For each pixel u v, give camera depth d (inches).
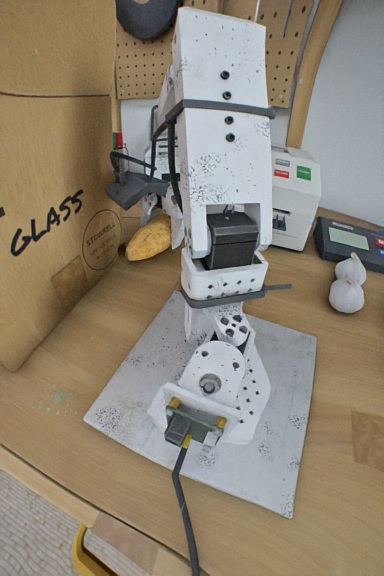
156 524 5.03
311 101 17.76
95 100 7.96
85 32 6.08
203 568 4.53
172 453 6.26
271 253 15.40
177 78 4.38
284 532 4.97
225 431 5.04
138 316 10.89
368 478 5.82
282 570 4.58
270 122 20.45
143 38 16.73
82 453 6.30
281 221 14.35
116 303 11.44
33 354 8.89
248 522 5.11
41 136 6.50
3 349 7.37
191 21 3.68
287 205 13.77
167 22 15.53
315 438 6.86
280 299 12.12
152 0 15.15
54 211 8.33
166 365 8.59
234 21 3.86
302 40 15.38
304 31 14.37
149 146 10.42
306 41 14.95
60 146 7.43
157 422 6.46
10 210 6.44
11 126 5.45
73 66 6.26
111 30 6.75
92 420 6.82
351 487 5.66
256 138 4.85
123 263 13.89
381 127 16.90
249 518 5.18
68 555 23.67
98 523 4.97
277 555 4.70
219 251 5.51
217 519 5.16
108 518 5.05
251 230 5.39
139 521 5.06
